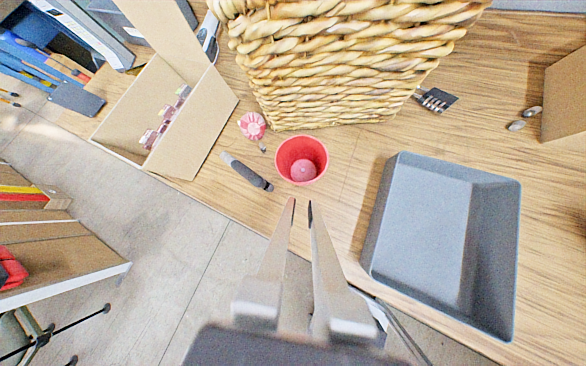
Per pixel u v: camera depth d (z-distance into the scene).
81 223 1.445
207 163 0.395
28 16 1.007
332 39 0.178
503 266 0.213
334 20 0.158
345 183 0.322
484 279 0.229
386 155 0.325
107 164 1.611
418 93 0.354
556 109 0.280
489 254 0.233
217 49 0.500
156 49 0.358
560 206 0.254
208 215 1.255
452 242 0.261
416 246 0.268
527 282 0.234
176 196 1.358
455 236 0.263
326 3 0.144
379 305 0.803
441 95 0.323
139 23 0.306
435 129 0.324
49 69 0.650
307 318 0.949
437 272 0.253
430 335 0.837
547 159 0.275
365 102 0.281
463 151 0.302
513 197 0.229
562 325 0.216
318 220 0.106
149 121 0.404
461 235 0.262
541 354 0.211
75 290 1.259
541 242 0.245
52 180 1.679
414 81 0.234
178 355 1.005
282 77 0.228
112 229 1.369
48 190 1.510
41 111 2.108
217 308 1.047
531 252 0.243
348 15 0.159
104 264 1.130
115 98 0.538
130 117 0.366
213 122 0.370
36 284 0.842
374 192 0.308
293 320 0.957
